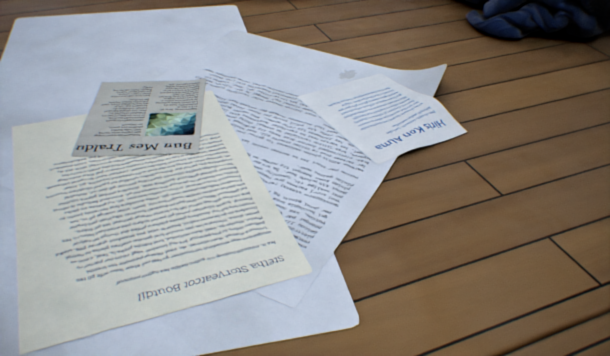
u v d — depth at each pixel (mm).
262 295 306
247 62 516
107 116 437
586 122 455
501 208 370
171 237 337
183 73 496
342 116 449
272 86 483
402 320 297
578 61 540
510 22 569
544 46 564
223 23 583
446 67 523
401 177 392
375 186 382
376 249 337
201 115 440
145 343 281
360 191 378
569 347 287
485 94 486
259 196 369
